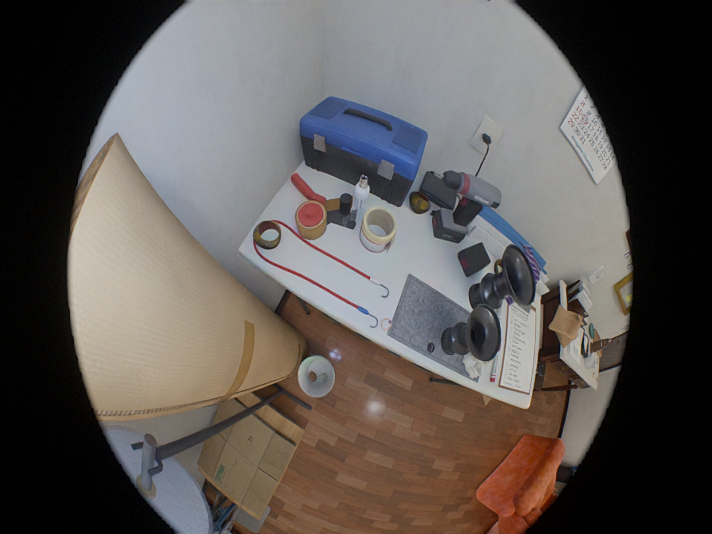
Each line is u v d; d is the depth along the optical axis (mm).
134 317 76
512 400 411
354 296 497
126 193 67
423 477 851
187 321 148
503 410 1016
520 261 379
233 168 419
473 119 428
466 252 522
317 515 707
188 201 320
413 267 541
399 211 606
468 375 438
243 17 162
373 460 902
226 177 410
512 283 403
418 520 696
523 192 482
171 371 119
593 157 157
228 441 584
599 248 288
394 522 700
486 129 419
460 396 1070
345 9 294
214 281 225
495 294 419
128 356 65
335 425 974
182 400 142
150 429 252
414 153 459
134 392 67
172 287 129
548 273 614
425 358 455
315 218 504
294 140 620
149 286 96
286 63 367
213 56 180
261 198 601
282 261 512
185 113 207
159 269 111
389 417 1012
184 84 165
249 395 718
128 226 71
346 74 506
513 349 469
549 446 505
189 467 461
